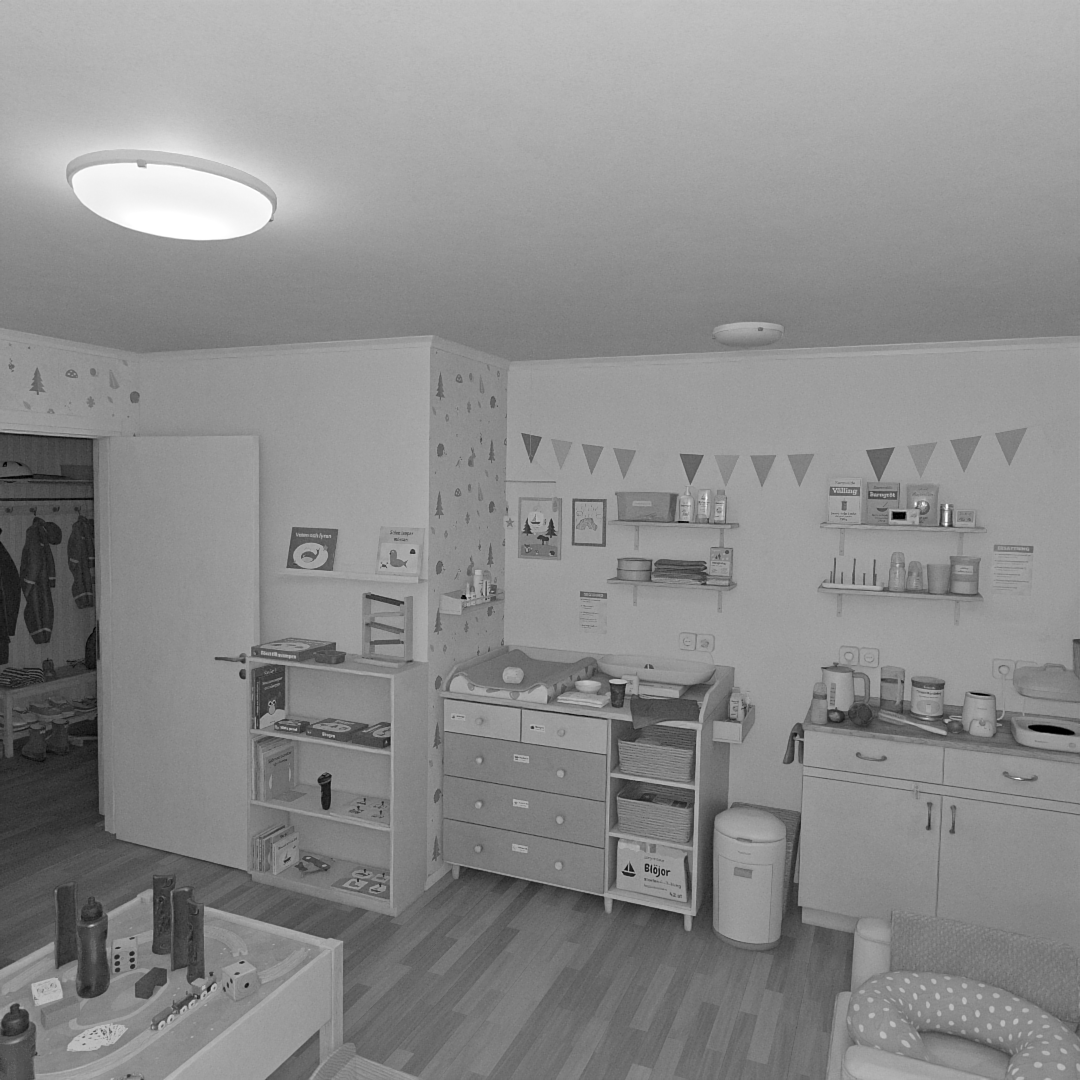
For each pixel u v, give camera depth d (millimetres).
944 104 1394
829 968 3277
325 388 3926
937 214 1948
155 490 4096
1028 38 1187
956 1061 2124
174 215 1777
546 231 2129
